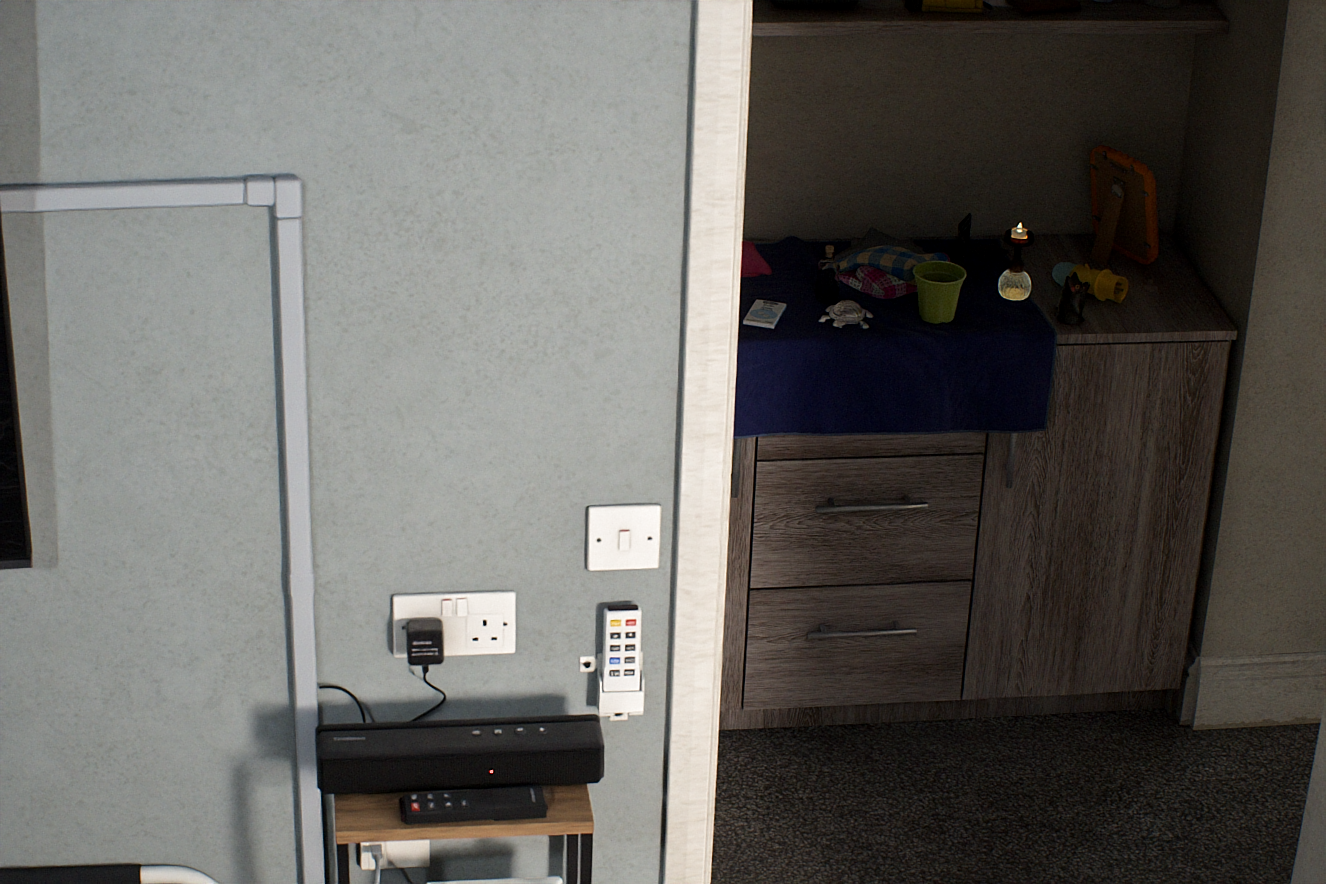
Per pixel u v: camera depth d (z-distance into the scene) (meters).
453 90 2.965
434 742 3.234
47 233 2.994
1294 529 4.984
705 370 3.142
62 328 3.050
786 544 4.897
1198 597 5.098
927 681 5.069
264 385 3.110
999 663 5.067
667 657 3.338
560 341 3.122
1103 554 4.977
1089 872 4.756
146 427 3.119
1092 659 5.085
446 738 3.242
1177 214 5.144
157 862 3.407
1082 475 4.893
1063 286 4.776
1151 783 4.996
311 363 3.103
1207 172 4.956
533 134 2.999
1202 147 4.978
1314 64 4.545
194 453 3.141
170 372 3.090
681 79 2.986
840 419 4.740
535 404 3.157
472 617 3.272
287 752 3.348
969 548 4.941
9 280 3.016
